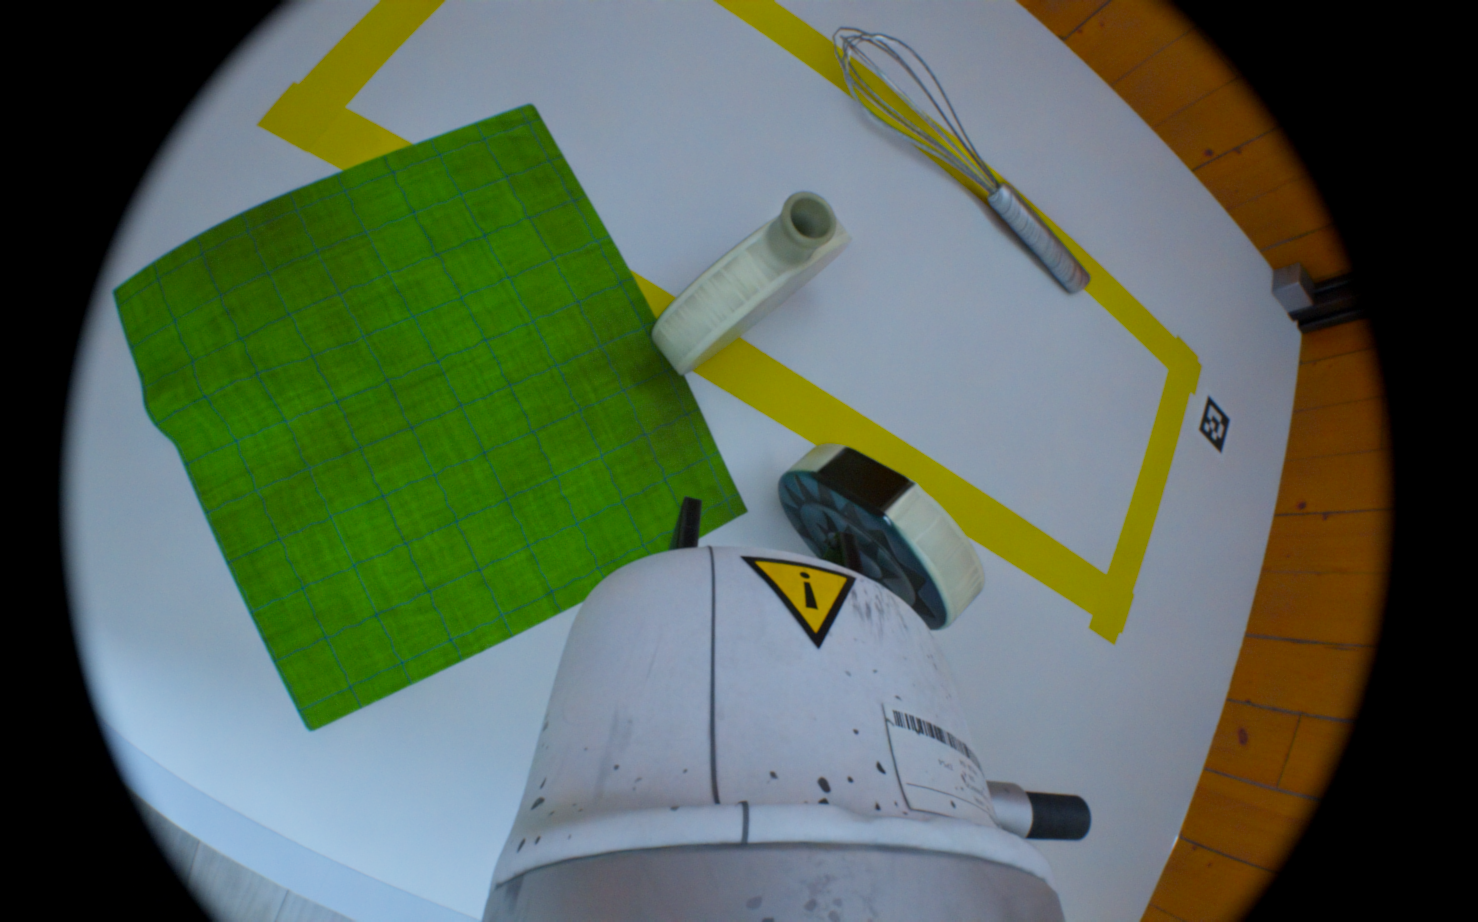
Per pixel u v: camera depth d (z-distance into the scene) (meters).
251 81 0.289
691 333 0.285
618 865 0.052
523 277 0.333
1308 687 0.430
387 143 0.314
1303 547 0.494
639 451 0.347
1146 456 0.478
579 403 0.338
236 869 0.886
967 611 0.411
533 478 0.328
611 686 0.081
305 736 0.285
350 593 0.296
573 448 0.336
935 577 0.268
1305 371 0.566
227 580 0.278
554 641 0.327
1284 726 0.434
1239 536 0.516
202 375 0.271
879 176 0.413
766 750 0.070
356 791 0.290
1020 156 0.458
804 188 0.393
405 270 0.313
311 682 0.287
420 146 0.318
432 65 0.323
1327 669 0.420
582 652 0.090
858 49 0.395
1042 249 0.434
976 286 0.432
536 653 0.324
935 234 0.424
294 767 0.281
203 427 0.275
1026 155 0.461
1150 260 0.500
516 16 0.340
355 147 0.308
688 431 0.357
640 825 0.055
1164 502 0.482
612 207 0.352
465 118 0.328
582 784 0.069
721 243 0.372
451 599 0.311
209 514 0.276
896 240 0.413
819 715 0.075
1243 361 0.537
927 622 0.303
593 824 0.057
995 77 0.458
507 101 0.336
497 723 0.315
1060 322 0.457
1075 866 0.431
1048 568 0.436
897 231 0.414
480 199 0.327
